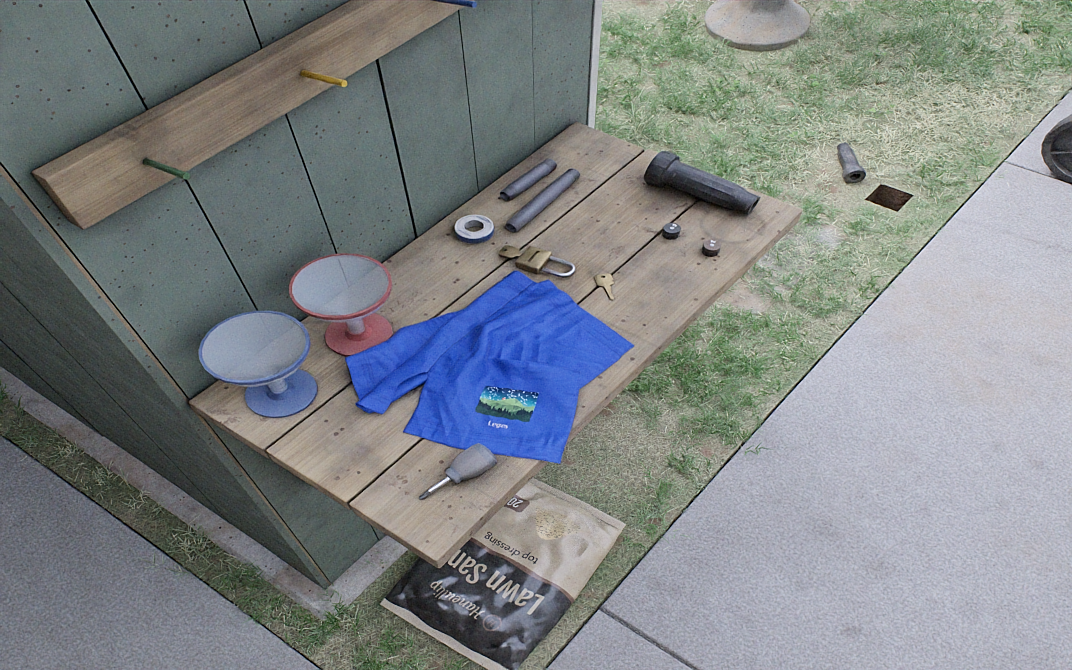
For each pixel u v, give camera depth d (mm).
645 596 1759
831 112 2700
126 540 1854
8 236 849
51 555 1837
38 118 722
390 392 1057
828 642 1701
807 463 1939
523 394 1064
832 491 1897
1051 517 1855
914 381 2070
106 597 1779
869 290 2252
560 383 1061
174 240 907
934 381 2069
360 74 970
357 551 1777
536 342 1116
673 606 1746
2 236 866
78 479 1950
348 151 1028
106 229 836
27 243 823
